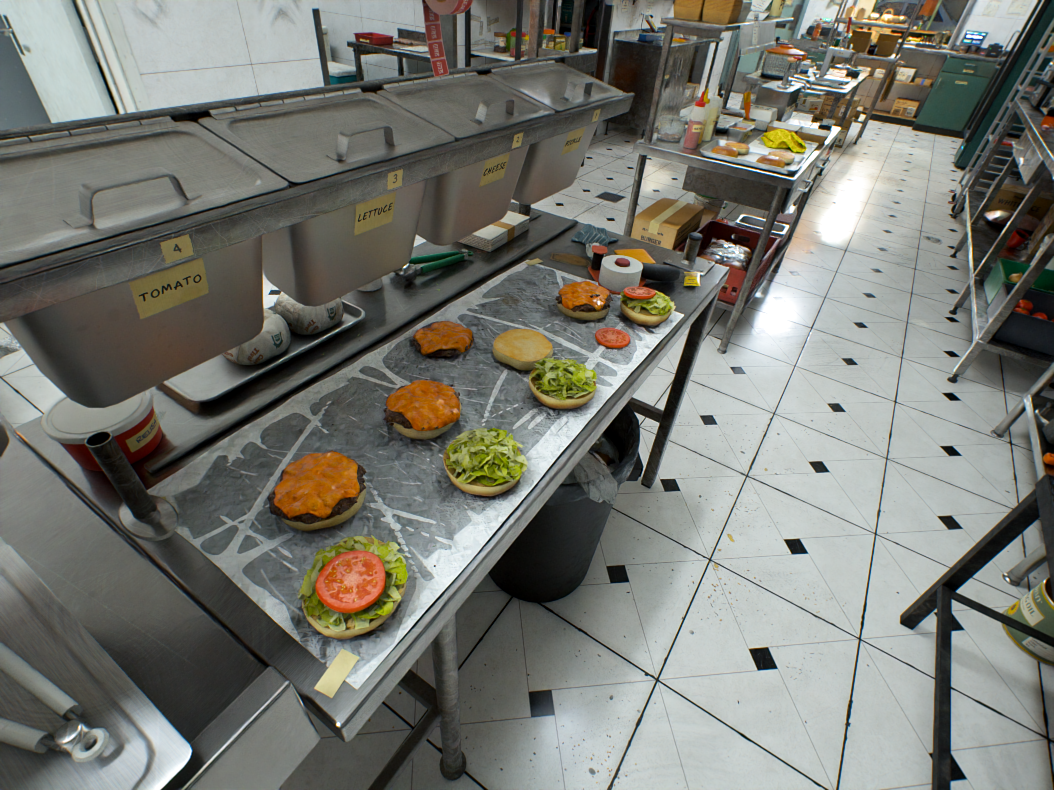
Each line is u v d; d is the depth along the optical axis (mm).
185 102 2413
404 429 792
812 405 2347
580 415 873
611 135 5940
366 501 709
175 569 616
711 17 2021
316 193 549
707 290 1262
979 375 2629
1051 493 1136
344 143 599
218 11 2379
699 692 1370
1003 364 2726
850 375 2551
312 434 799
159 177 452
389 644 565
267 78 2675
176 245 455
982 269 2933
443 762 1190
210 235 477
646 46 5232
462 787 1179
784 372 2532
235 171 534
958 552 1776
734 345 2689
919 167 5776
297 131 625
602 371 976
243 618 577
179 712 504
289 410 834
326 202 567
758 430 2190
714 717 1326
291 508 642
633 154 5383
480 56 3838
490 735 1262
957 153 6007
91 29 2109
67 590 588
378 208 685
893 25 5734
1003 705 1398
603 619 1506
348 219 652
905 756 1288
